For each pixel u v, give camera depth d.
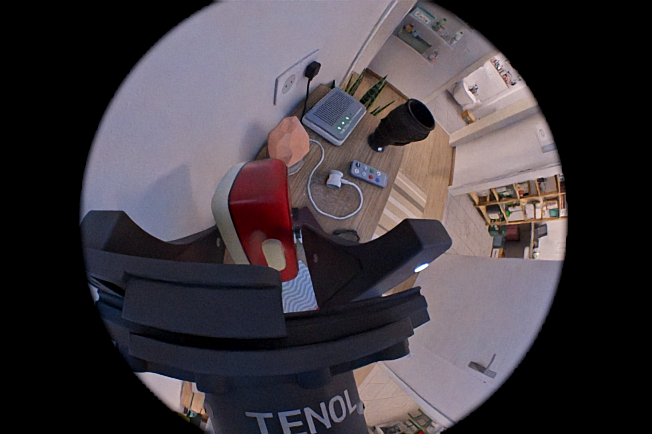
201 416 0.636
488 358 0.455
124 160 0.071
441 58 0.928
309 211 0.423
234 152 0.298
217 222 0.100
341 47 0.382
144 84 0.050
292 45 0.191
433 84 1.277
